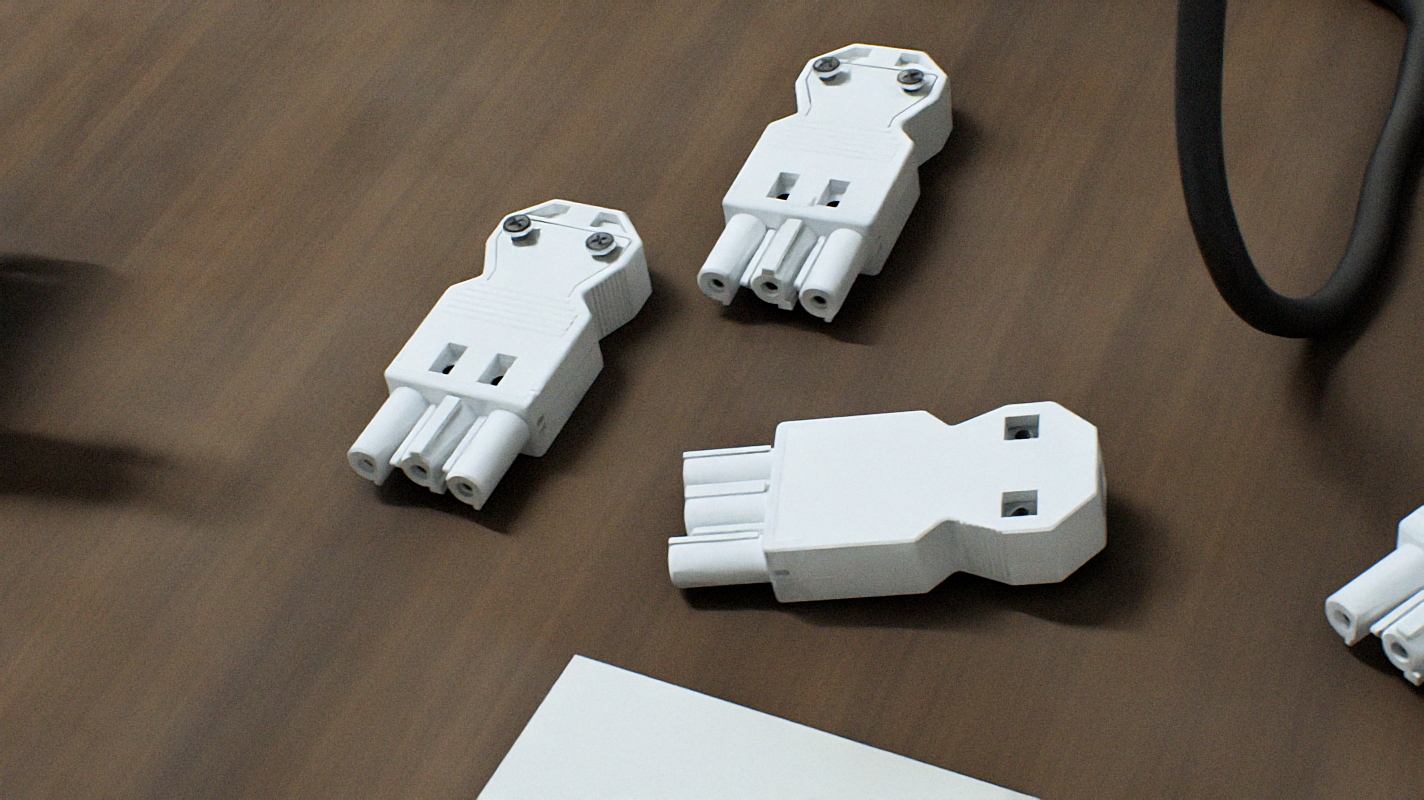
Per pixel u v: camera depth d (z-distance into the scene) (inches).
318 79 20.92
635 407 17.36
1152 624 15.25
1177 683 14.89
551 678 15.61
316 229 19.38
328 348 18.29
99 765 15.59
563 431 17.28
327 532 16.86
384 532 16.78
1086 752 14.60
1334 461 16.05
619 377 17.61
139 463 17.64
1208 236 15.12
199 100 20.93
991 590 15.64
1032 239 18.10
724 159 19.32
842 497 15.66
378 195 19.60
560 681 15.51
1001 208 18.41
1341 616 14.77
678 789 14.76
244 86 20.99
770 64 20.17
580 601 16.06
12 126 21.03
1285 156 18.40
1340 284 16.88
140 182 20.17
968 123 19.23
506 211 19.22
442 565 16.47
